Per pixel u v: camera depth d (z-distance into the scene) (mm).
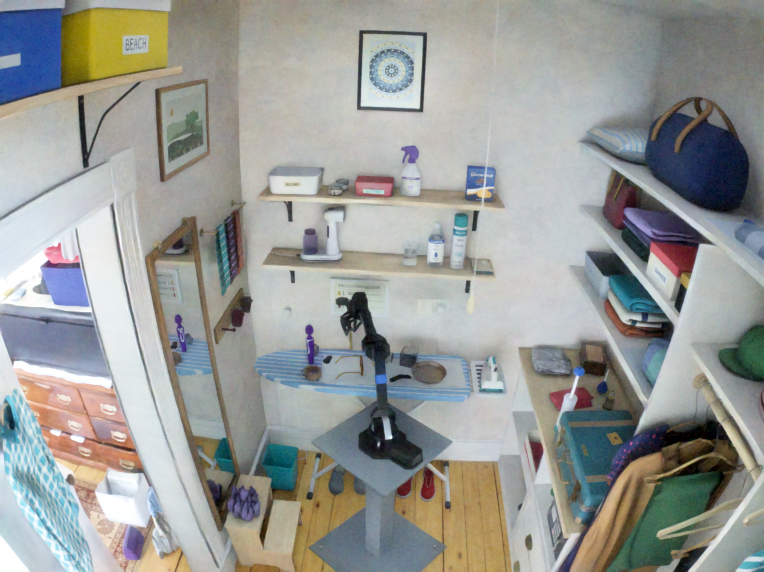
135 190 1352
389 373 2506
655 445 1268
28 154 825
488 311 2623
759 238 967
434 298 2603
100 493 2298
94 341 2284
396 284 2577
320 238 2480
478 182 2164
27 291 2377
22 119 778
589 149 2016
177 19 1405
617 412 1952
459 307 2620
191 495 1780
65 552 1110
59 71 603
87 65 687
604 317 1994
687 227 1677
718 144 1162
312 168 2275
